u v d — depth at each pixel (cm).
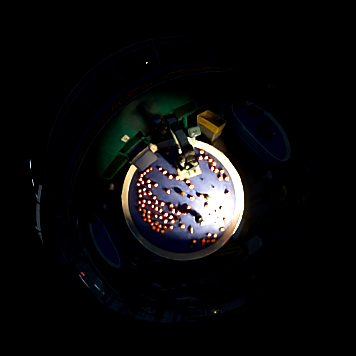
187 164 48.0
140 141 105.6
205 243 80.9
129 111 57.3
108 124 53.4
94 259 116.5
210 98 86.9
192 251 82.3
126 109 53.1
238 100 79.6
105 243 127.0
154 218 106.1
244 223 80.3
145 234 104.8
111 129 60.8
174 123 39.1
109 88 225.1
